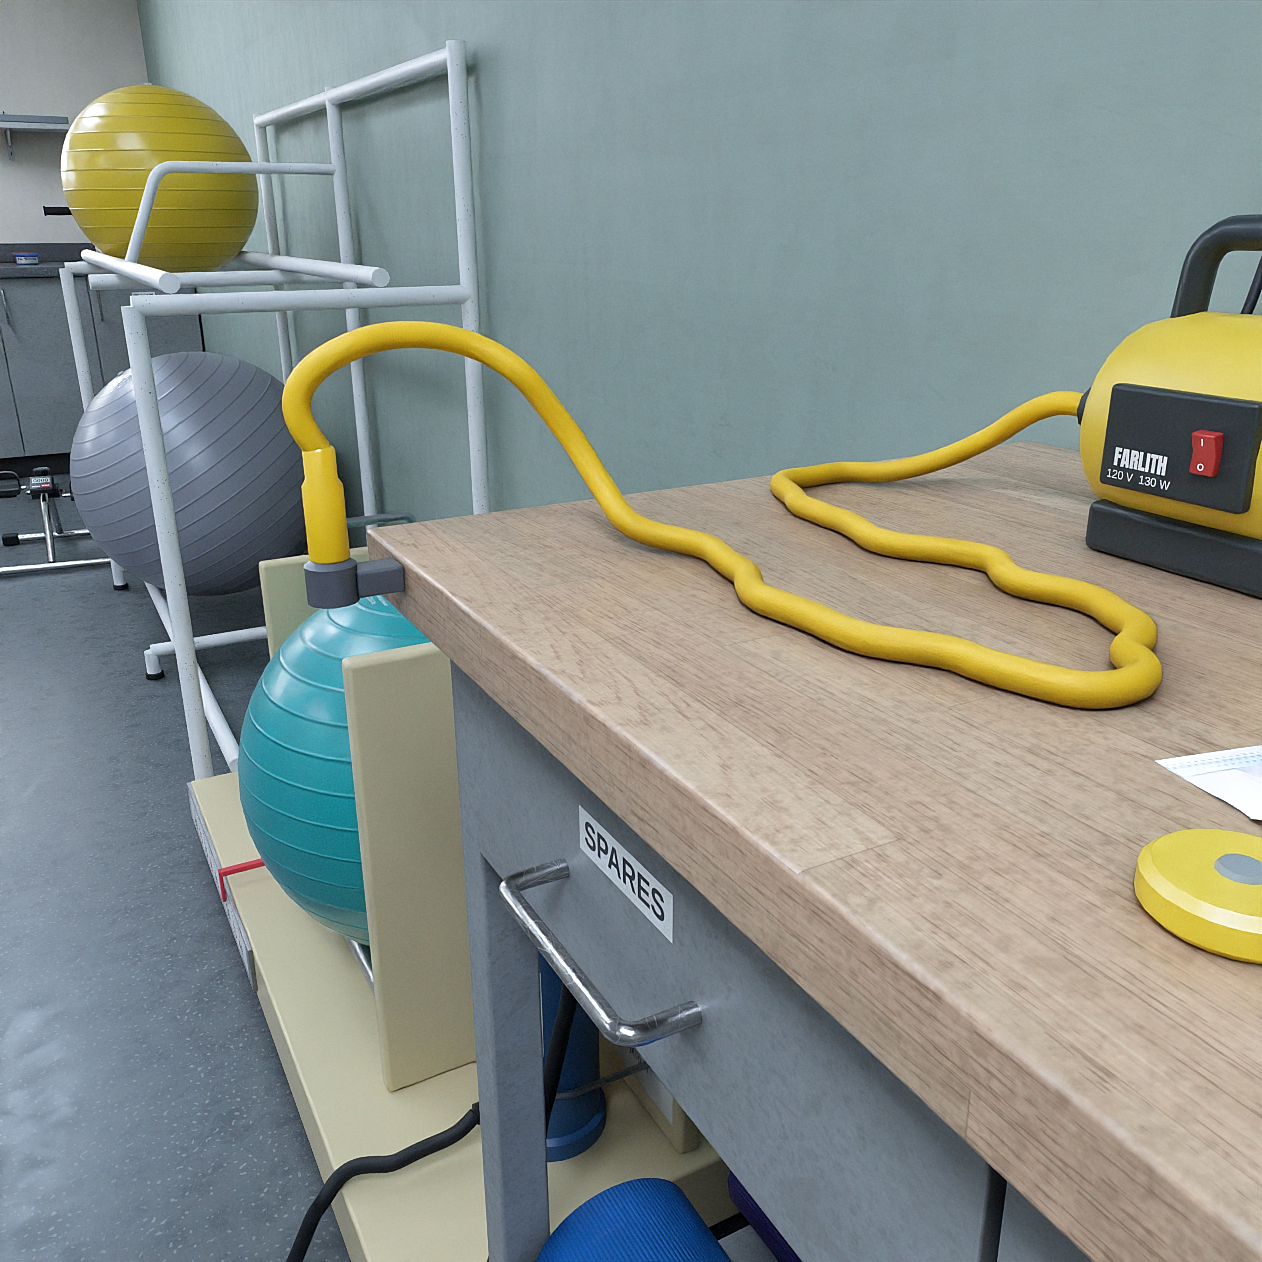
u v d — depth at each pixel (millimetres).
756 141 1273
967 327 1042
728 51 1292
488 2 1832
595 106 1582
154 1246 1230
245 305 1838
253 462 2801
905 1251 368
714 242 1380
